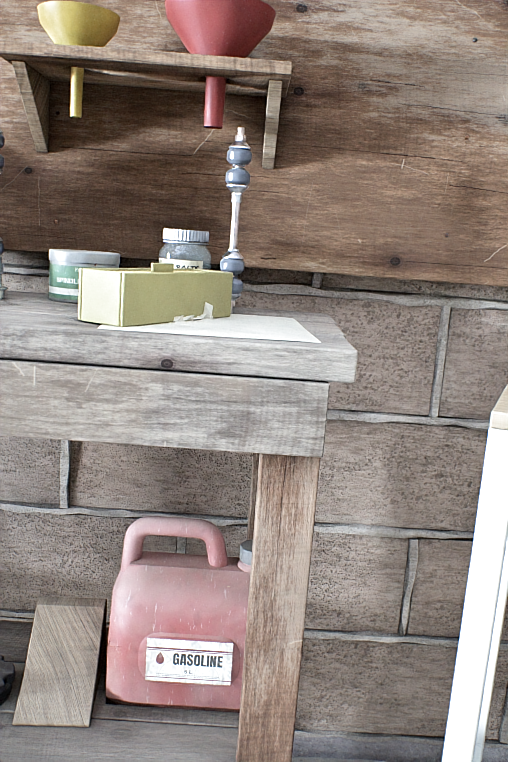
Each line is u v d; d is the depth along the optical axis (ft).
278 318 3.336
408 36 3.624
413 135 3.713
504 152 3.731
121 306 2.631
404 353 4.103
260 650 2.800
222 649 3.294
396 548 4.325
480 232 3.806
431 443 4.207
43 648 3.474
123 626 3.307
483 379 4.136
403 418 4.165
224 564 3.453
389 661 4.458
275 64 3.116
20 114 3.680
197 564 3.451
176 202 3.767
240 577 3.386
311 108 3.685
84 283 2.705
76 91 3.339
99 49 3.099
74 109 3.354
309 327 3.121
